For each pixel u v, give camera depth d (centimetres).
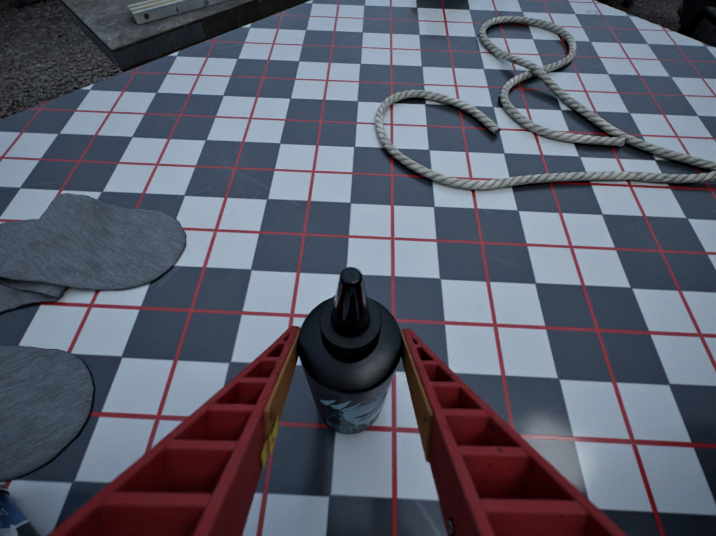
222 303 26.9
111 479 21.0
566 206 32.4
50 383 23.5
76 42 203.3
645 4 237.5
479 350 25.3
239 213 31.4
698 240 30.6
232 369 24.4
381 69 43.1
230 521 7.1
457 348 25.4
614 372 24.7
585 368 24.8
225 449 8.1
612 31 48.6
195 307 26.7
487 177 34.1
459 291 27.7
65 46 200.9
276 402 10.8
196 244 29.6
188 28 61.1
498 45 46.3
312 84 41.3
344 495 20.8
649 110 39.8
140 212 31.0
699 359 25.3
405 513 20.4
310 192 32.8
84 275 27.3
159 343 25.2
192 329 25.8
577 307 27.2
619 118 39.0
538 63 44.3
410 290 27.7
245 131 36.9
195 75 41.8
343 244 29.8
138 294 27.2
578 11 51.3
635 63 44.6
